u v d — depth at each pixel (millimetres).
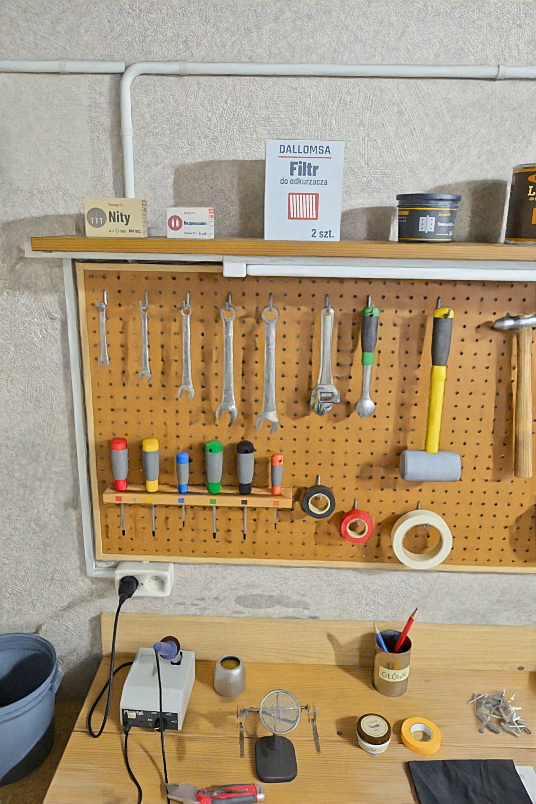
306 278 1063
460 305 1068
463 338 1085
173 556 1225
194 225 955
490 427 1131
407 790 1007
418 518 1130
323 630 1268
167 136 1027
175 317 1089
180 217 955
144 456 1121
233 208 1057
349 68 972
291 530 1203
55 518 1238
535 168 898
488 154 1021
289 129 1019
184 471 1130
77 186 1054
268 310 1081
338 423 1137
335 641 1274
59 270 1096
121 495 1136
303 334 1091
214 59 992
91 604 1294
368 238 1065
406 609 1275
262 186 1045
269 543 1212
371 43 979
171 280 1070
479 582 1252
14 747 1118
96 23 982
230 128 1021
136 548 1224
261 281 1067
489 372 1101
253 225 1064
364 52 983
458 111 1003
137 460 1170
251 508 1192
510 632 1256
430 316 1075
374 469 1161
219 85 1003
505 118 1004
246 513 1195
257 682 1238
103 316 1061
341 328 1086
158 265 1061
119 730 1115
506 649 1268
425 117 1007
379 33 975
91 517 1235
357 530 1199
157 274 1068
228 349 1068
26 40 992
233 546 1216
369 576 1255
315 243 867
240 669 1198
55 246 878
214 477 1129
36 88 1012
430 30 971
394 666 1185
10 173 1051
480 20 965
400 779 1027
